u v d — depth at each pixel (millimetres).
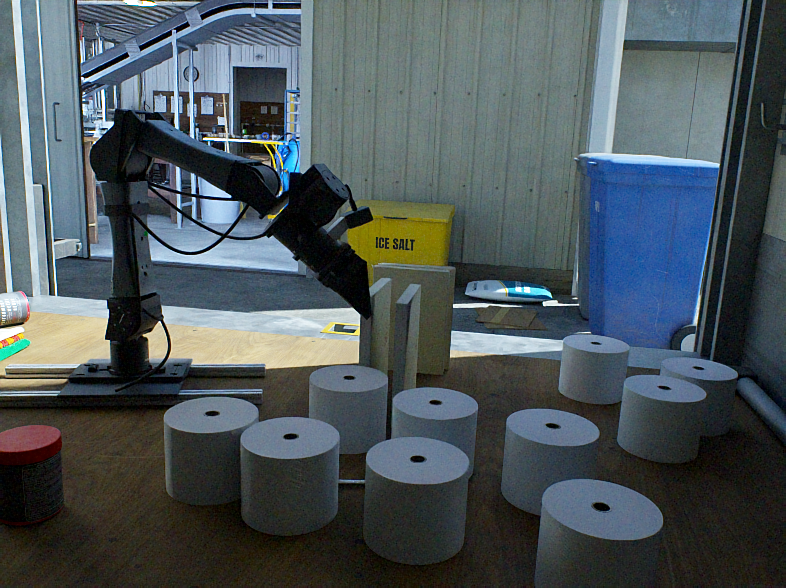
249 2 6491
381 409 1044
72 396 1138
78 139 5065
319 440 844
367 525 799
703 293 1670
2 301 1555
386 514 768
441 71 4617
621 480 985
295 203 1043
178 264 5237
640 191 3220
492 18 4509
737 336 1477
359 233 4492
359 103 4771
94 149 1124
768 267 1371
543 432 896
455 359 1489
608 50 4337
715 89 6489
